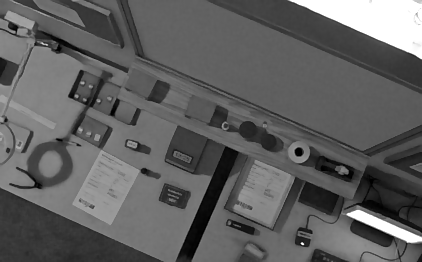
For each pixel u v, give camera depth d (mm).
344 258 3649
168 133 3639
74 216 3591
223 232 3663
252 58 2429
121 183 3610
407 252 3653
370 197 3684
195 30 2391
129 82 3150
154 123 3644
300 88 2546
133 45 3042
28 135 3611
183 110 3207
